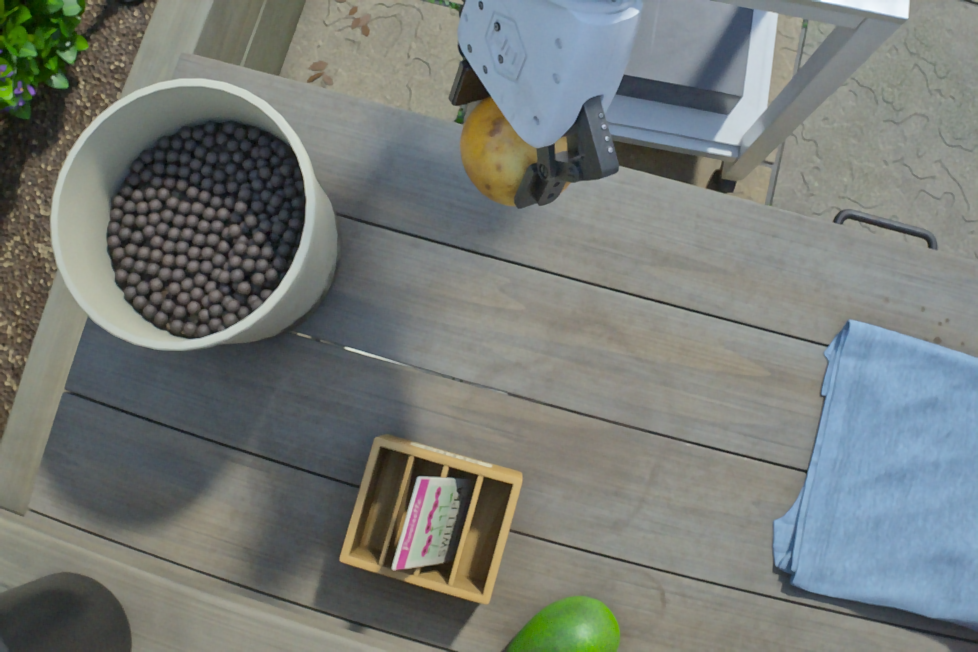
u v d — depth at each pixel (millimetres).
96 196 718
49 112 1412
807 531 773
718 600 769
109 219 743
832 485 787
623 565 777
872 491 783
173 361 818
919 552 767
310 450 800
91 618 437
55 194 665
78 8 1311
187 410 808
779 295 831
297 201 731
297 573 775
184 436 802
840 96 1776
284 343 822
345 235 845
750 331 824
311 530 784
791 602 773
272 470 796
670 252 841
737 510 787
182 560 777
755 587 771
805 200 1728
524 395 811
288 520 786
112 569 478
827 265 837
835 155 1748
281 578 774
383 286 834
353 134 867
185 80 686
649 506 788
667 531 783
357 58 1796
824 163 1745
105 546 779
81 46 1378
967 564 752
